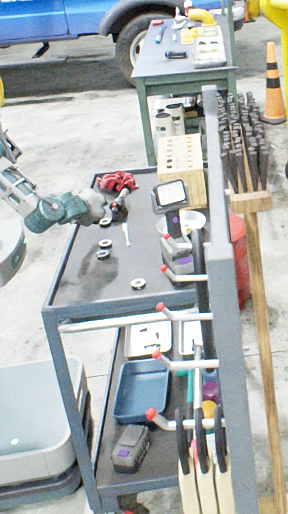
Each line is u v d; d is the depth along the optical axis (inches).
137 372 91.33
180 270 65.75
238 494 32.86
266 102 212.47
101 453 78.41
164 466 76.15
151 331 99.80
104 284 67.77
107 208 84.42
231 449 31.62
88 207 69.01
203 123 169.80
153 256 72.52
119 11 233.50
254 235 42.27
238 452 31.76
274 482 51.34
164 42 176.88
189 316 44.33
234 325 28.82
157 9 254.65
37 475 78.17
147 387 88.42
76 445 69.83
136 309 64.39
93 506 73.59
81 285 67.82
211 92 51.39
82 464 70.97
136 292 66.08
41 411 83.22
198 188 81.91
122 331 100.42
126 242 75.80
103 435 81.05
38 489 78.93
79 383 87.94
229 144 35.72
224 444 37.16
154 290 66.25
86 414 89.86
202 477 35.75
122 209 81.66
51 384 87.82
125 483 73.27
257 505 33.38
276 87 209.65
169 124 155.15
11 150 196.73
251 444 31.70
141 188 89.65
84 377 91.42
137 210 83.41
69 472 80.72
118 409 84.25
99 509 74.10
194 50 163.40
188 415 81.77
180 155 85.43
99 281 68.35
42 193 62.81
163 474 75.09
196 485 36.63
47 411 83.17
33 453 76.95
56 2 232.72
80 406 86.76
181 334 96.75
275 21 145.41
